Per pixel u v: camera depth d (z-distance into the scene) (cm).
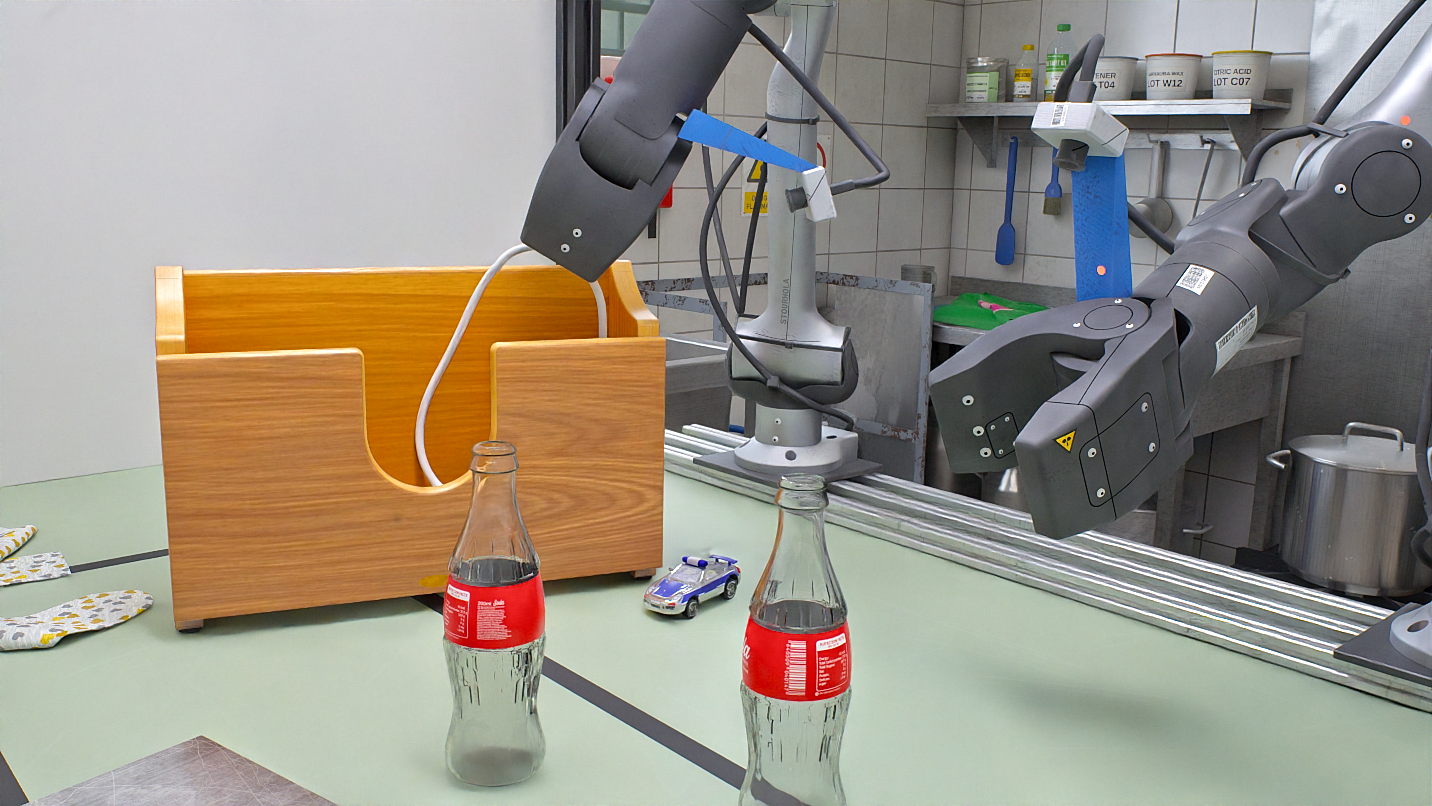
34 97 109.8
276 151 125.5
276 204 126.4
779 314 114.0
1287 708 72.7
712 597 87.3
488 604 59.4
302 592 81.2
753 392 116.1
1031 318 66.4
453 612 60.1
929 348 295.4
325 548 81.2
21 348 112.5
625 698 72.3
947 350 359.9
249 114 123.0
